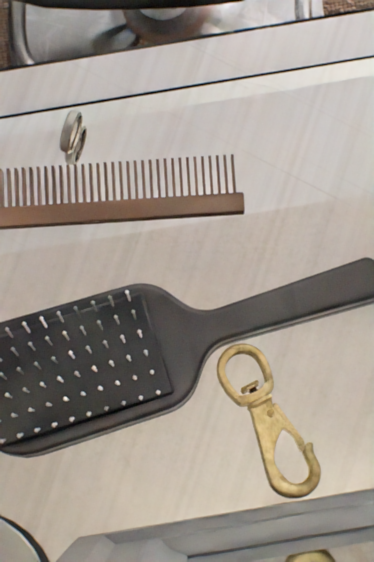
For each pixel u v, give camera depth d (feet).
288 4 5.216
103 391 2.265
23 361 2.278
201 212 2.369
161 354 2.278
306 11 4.434
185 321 2.298
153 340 2.280
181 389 2.276
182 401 2.282
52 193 2.383
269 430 2.280
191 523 2.198
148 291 2.310
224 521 2.192
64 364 2.275
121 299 2.296
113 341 2.281
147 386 2.265
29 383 2.271
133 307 2.292
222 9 5.104
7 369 2.276
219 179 2.381
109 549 2.078
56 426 2.256
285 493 2.263
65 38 5.185
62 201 2.380
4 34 5.292
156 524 2.239
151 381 2.266
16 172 2.392
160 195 2.378
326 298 2.300
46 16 5.225
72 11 5.198
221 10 5.101
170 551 2.052
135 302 2.293
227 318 2.298
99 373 2.271
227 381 2.300
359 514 2.096
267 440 2.277
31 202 2.381
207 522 2.195
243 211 2.370
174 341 2.292
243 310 2.300
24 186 2.387
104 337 2.283
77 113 2.352
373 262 2.314
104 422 2.268
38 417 2.259
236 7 5.144
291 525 2.096
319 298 2.301
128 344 2.280
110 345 2.280
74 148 2.400
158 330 2.296
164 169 2.387
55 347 2.281
